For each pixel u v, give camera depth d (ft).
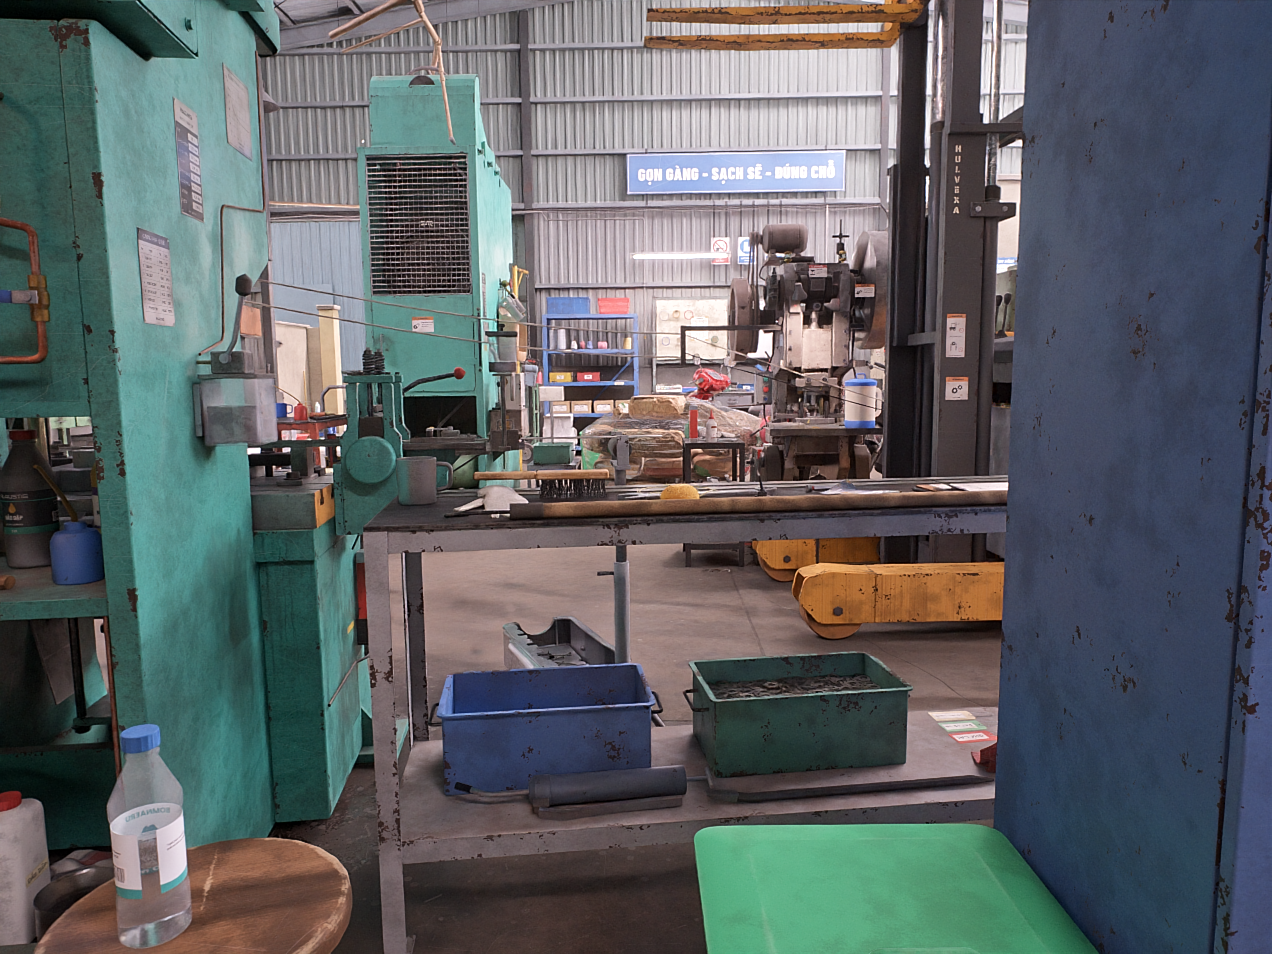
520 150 36.098
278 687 6.352
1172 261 2.427
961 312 11.149
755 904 2.945
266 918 2.894
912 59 12.799
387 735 4.958
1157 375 2.504
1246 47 2.120
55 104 4.027
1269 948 2.224
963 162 10.921
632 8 35.632
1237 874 2.202
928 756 6.091
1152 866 2.550
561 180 36.577
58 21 4.207
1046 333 3.202
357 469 6.666
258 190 6.462
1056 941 2.743
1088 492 2.905
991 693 9.170
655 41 12.054
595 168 36.437
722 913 2.920
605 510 4.991
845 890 3.015
